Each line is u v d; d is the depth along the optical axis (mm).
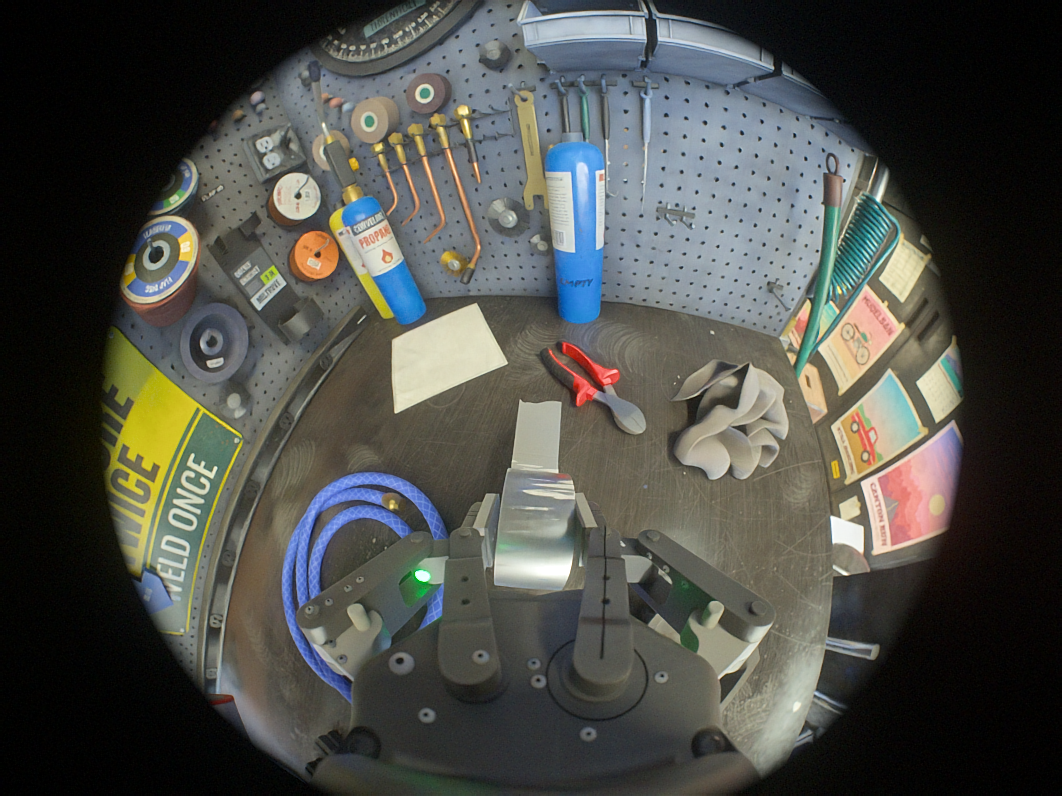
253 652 136
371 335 486
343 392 398
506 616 53
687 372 320
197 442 186
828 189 82
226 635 135
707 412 249
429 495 275
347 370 433
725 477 236
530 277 429
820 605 120
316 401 401
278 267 282
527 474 136
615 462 269
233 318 205
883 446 458
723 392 243
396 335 463
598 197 231
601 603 51
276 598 198
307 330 328
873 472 501
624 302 419
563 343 348
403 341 444
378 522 261
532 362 365
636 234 306
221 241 135
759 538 190
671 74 92
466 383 360
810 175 107
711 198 215
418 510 266
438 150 224
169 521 114
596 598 52
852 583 128
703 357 331
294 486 302
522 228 347
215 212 117
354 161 216
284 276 301
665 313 394
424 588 79
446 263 415
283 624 177
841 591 141
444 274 462
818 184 108
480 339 408
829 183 75
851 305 649
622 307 413
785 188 145
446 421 329
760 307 313
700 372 315
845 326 718
